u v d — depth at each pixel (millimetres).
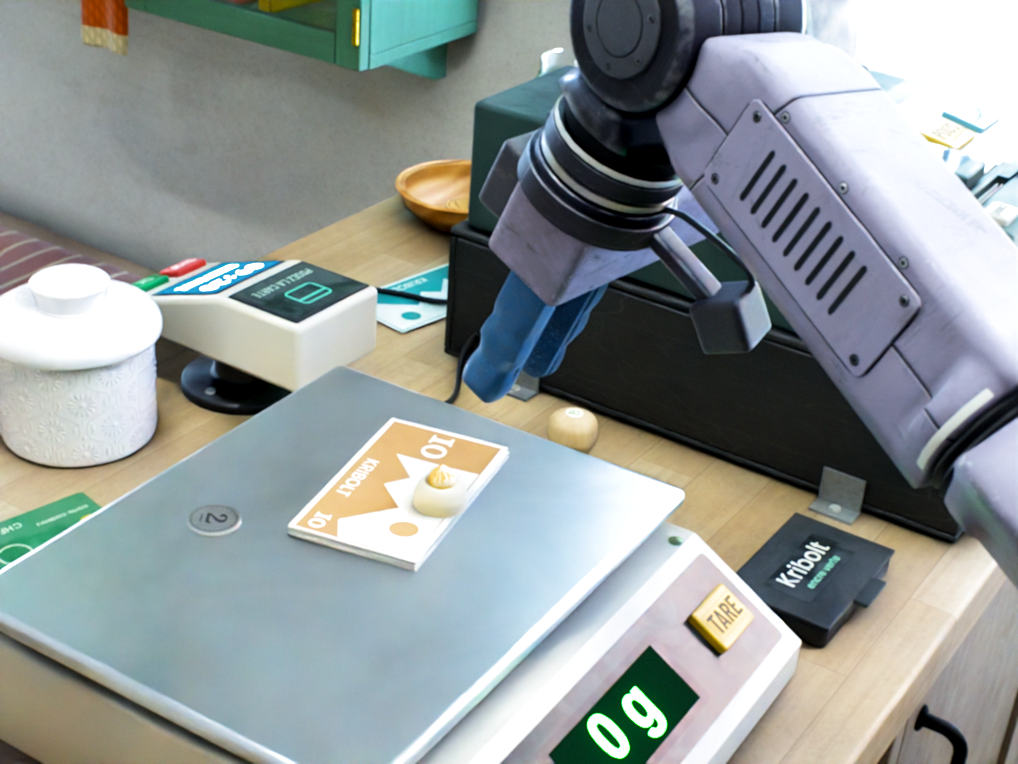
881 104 586
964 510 532
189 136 2289
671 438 1116
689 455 1097
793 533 990
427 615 755
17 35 2417
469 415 925
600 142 647
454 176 1464
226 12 1825
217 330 1074
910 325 543
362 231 1396
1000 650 1317
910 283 539
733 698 807
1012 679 1433
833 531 995
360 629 743
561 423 984
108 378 1007
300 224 2230
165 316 1098
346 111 2108
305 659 720
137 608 745
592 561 804
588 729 745
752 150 582
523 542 814
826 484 1048
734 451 1082
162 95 2289
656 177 664
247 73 2181
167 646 722
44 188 2514
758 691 820
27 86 2447
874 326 554
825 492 1050
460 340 1183
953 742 1048
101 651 715
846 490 1041
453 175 1464
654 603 820
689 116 603
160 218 2387
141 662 710
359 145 2117
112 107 2357
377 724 685
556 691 750
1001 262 551
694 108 600
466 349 1168
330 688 704
